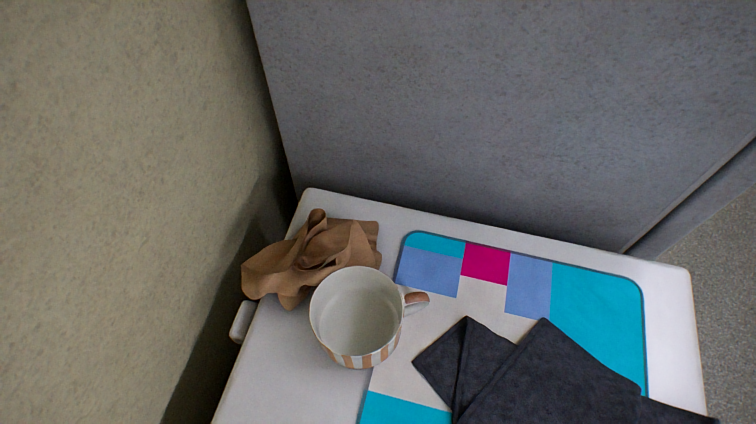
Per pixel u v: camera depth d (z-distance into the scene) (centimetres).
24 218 34.7
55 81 34.8
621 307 59.0
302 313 58.1
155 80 46.3
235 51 61.2
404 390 53.3
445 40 48.6
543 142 58.0
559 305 59.0
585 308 58.8
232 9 58.1
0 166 31.9
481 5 44.2
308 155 73.2
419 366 54.4
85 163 39.5
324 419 51.8
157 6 44.2
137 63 43.2
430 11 46.1
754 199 172.2
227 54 59.3
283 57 56.4
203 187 60.8
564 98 51.3
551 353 54.7
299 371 54.4
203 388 75.4
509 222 75.7
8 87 31.2
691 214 62.9
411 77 54.1
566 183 63.7
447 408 52.3
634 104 49.7
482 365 54.2
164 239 54.3
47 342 39.7
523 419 50.9
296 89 60.7
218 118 60.7
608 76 47.5
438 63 51.4
